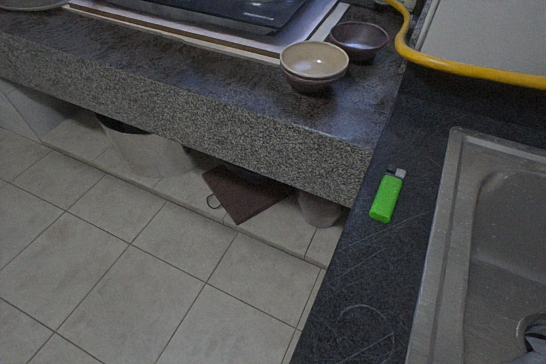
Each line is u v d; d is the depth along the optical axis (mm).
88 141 1448
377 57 859
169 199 1279
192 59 846
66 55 876
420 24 767
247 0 840
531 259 509
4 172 1380
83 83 949
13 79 1136
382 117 699
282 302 1036
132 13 955
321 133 667
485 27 414
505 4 390
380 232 348
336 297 303
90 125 1518
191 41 884
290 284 1074
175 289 1060
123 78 842
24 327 985
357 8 1057
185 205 1250
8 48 996
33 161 1422
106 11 962
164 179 1308
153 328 983
